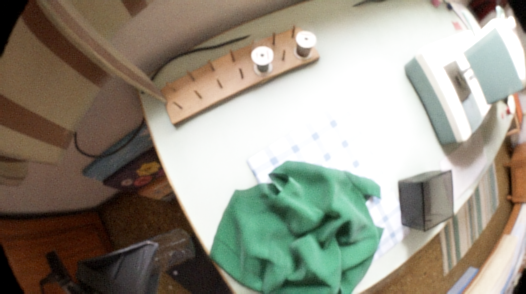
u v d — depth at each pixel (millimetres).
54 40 62
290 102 365
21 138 65
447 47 287
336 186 330
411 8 392
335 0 389
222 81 355
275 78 370
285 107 364
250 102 366
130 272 163
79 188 667
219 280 837
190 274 1046
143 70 380
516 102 693
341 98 366
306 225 321
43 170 373
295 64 357
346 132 358
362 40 378
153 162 722
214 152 358
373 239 329
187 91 354
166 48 363
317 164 339
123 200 1098
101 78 121
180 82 356
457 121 277
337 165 353
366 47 376
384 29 382
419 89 344
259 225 336
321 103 365
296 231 329
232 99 366
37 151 88
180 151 358
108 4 102
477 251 1026
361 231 326
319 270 300
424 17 390
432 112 336
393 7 390
